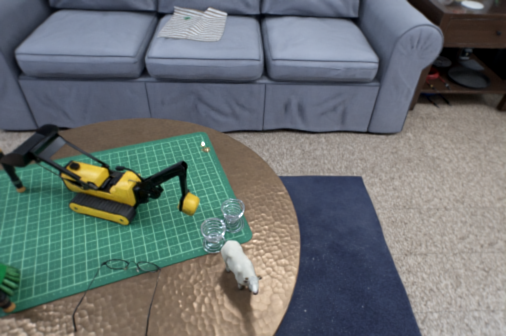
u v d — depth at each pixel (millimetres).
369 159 1764
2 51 1490
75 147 858
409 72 1663
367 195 1571
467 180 1690
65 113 1707
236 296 737
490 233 1457
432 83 2098
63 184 937
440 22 1755
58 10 1890
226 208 856
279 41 1679
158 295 728
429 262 1337
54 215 860
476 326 1164
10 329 664
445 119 2071
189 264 786
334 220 1455
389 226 1455
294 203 1512
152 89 1654
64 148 1046
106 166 868
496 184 1680
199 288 745
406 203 1556
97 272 731
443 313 1190
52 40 1547
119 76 1599
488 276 1306
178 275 764
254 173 1014
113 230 838
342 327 1130
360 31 1888
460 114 2121
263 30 1876
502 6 1837
